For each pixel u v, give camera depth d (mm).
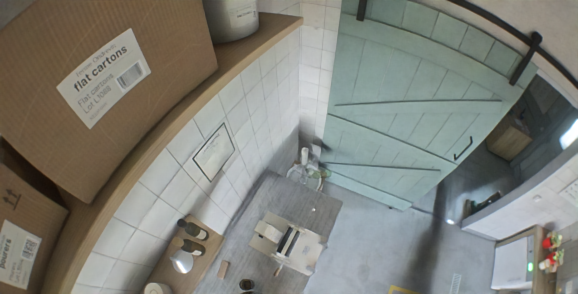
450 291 1595
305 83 1550
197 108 331
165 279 654
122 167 238
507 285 1225
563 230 955
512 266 1301
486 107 895
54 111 120
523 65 590
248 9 407
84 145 173
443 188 2400
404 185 1860
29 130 92
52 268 122
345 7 931
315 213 1402
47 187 162
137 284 593
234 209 1323
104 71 169
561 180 792
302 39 1258
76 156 163
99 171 203
